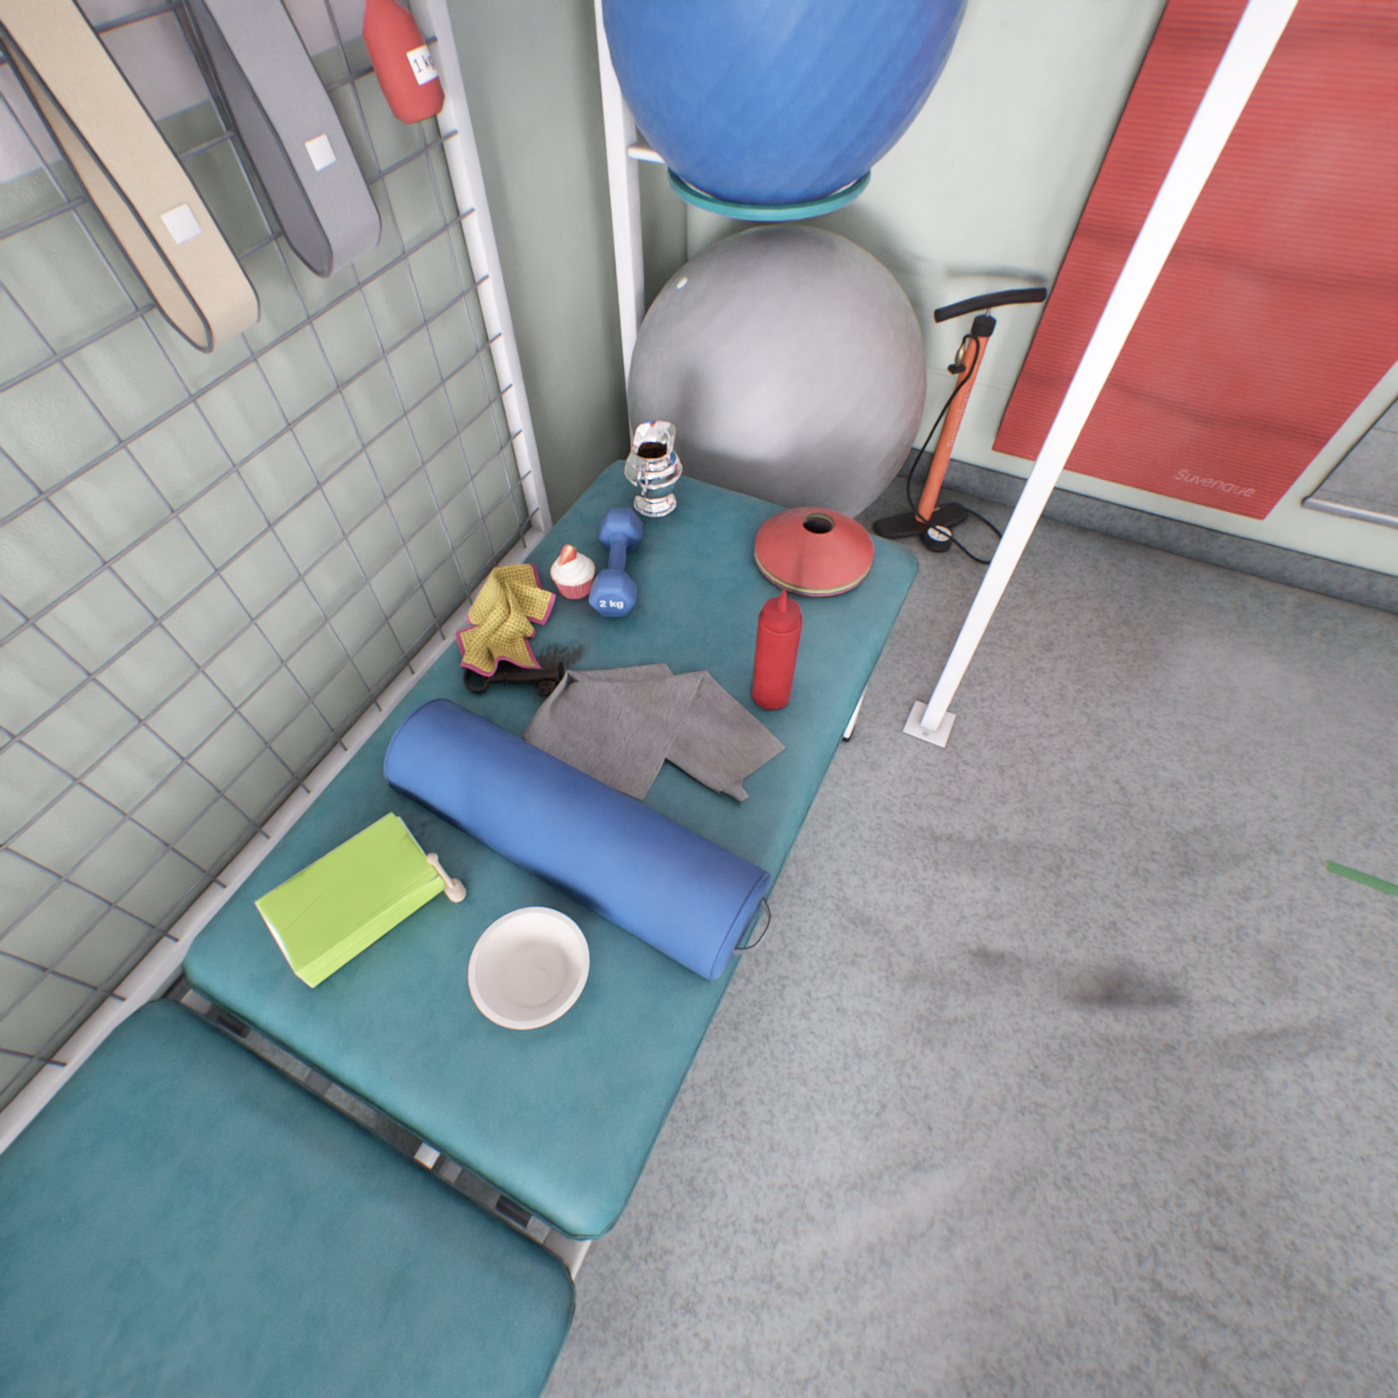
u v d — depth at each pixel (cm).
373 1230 71.6
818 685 107.2
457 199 117.1
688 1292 107.6
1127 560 188.9
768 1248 110.2
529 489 162.8
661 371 145.5
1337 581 176.9
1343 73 115.3
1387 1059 123.0
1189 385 153.4
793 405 137.0
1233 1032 125.6
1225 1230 110.6
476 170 114.4
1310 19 113.0
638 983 84.0
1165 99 125.3
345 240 90.2
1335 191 124.5
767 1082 122.8
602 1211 73.1
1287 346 141.7
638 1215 112.9
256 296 83.0
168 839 113.9
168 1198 73.2
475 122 115.8
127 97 69.5
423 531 140.3
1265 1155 115.7
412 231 112.7
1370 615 176.6
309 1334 67.2
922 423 196.3
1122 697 164.9
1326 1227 110.7
